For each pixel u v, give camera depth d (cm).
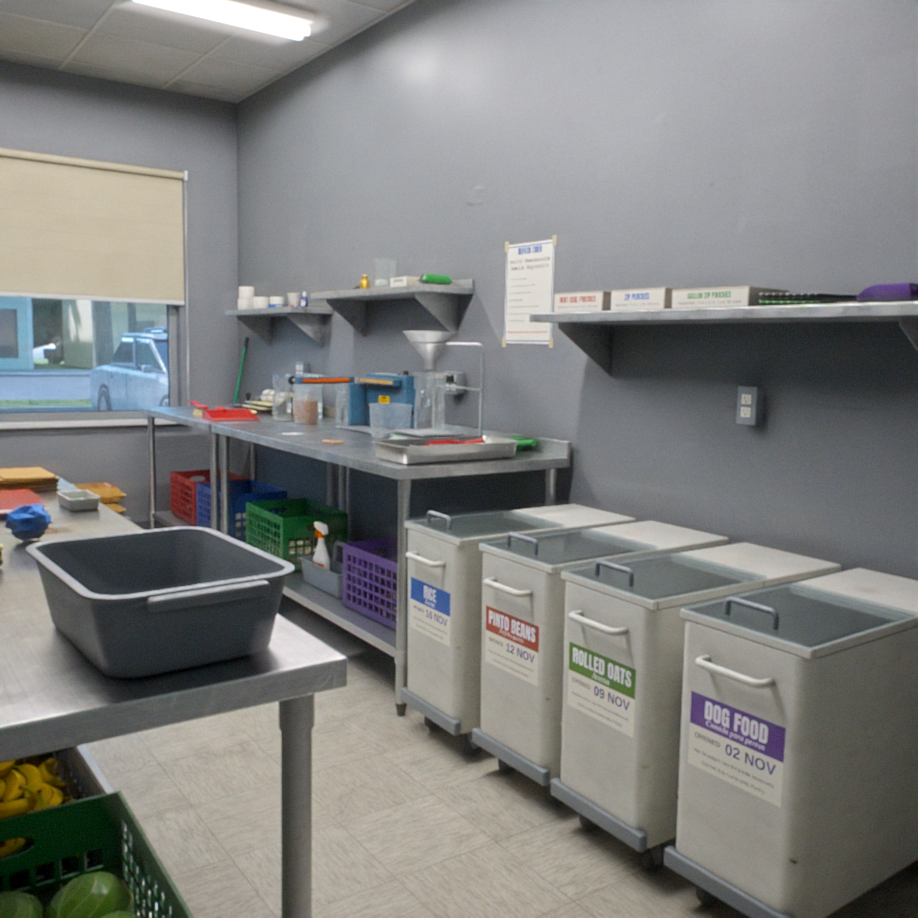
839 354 249.6
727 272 279.3
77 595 107.4
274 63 514.1
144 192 570.9
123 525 194.3
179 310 595.6
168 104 574.4
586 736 227.6
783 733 180.3
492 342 380.7
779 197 262.7
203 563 137.9
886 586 224.2
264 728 301.5
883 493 241.2
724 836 194.2
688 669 199.4
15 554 165.8
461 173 392.8
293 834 117.2
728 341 280.3
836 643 179.2
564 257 340.7
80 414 572.1
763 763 184.7
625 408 318.5
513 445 331.1
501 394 377.5
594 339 315.7
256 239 584.0
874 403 241.9
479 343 357.2
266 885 213.9
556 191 342.5
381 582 338.5
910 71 229.3
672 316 259.6
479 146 381.0
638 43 304.5
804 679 176.5
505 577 253.4
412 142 424.0
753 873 188.6
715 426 286.2
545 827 243.1
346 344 489.2
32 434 550.6
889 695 194.9
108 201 559.2
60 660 111.5
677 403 298.7
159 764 274.0
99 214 556.9
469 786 264.9
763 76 265.0
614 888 216.1
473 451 320.9
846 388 248.4
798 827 180.6
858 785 191.6
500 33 365.4
